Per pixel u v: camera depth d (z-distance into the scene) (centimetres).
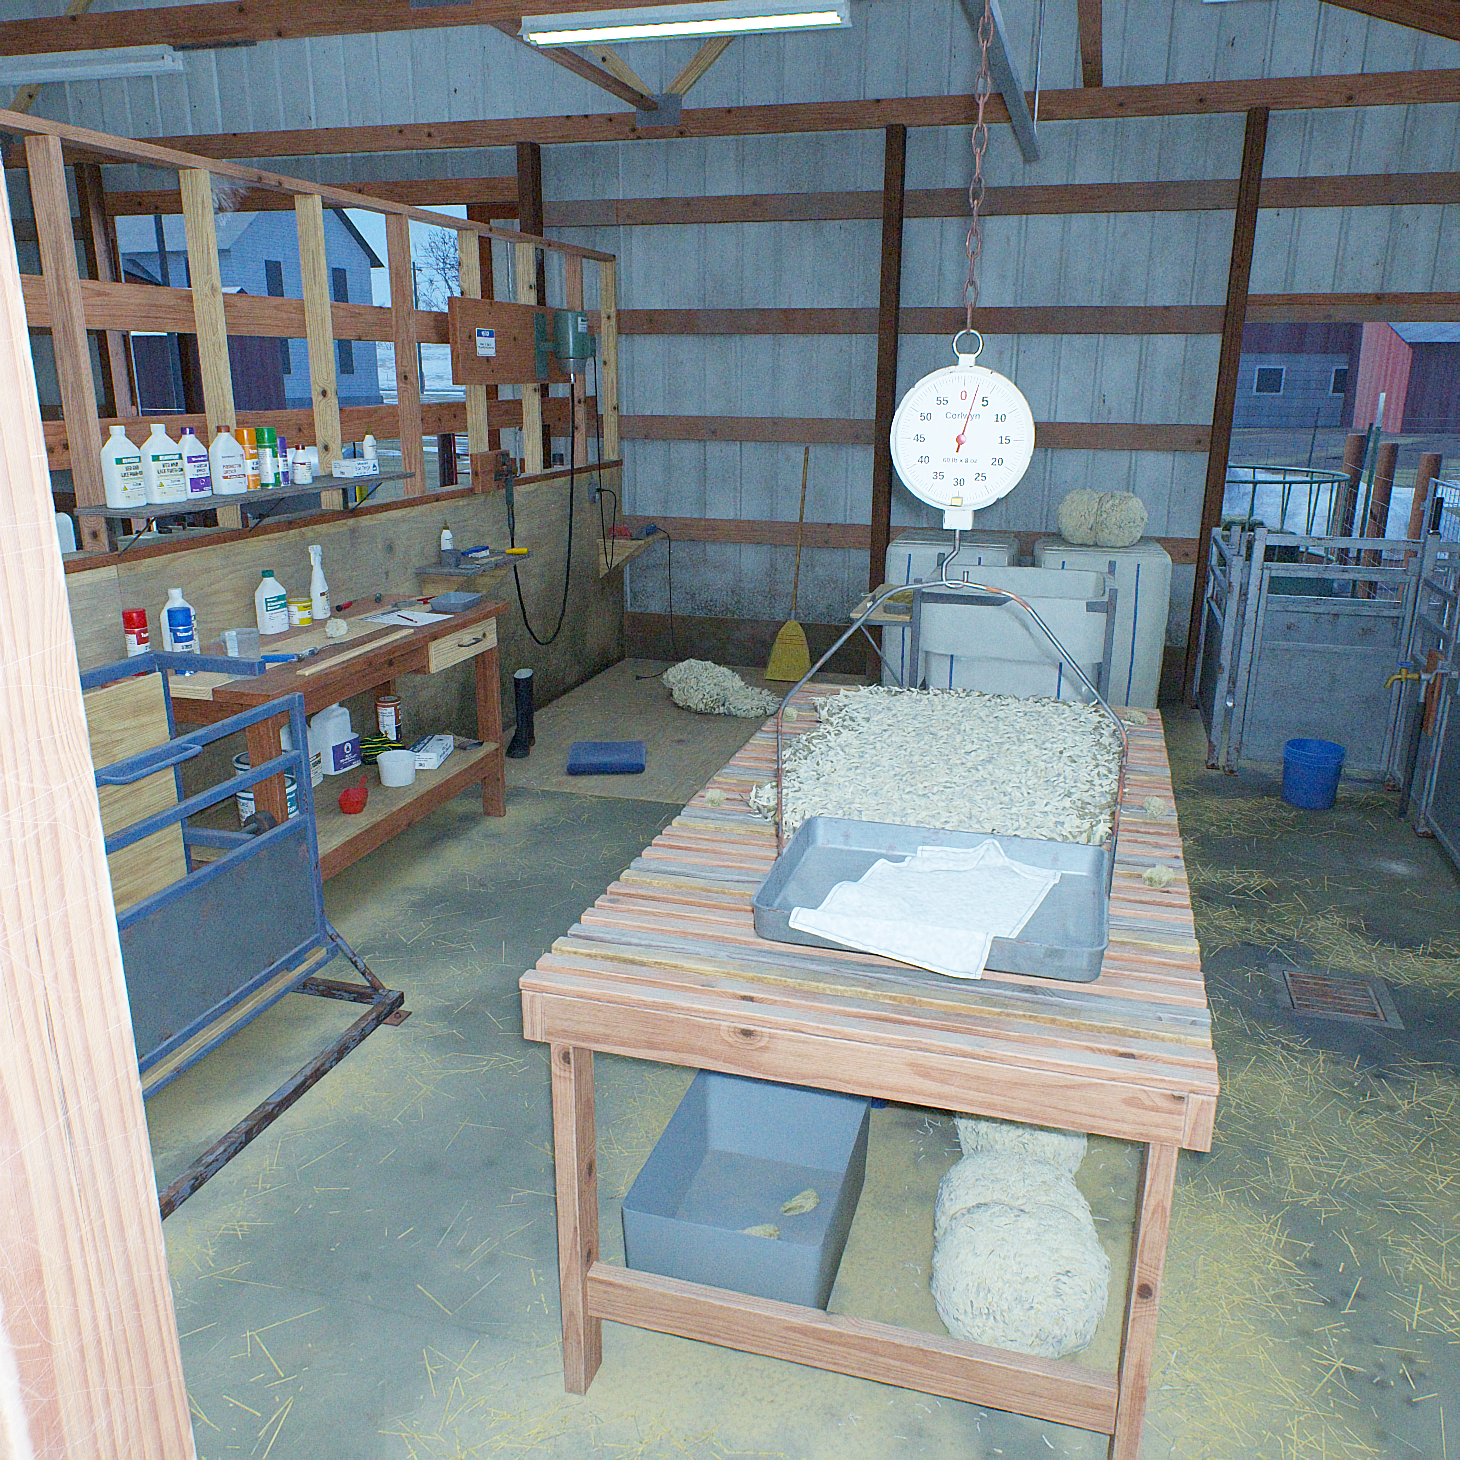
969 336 683.9
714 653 770.7
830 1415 218.5
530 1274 252.0
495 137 714.8
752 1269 231.2
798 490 734.4
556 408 680.2
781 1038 188.2
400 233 505.3
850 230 686.2
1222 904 429.4
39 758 45.3
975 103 639.8
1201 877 451.9
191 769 407.8
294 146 750.8
